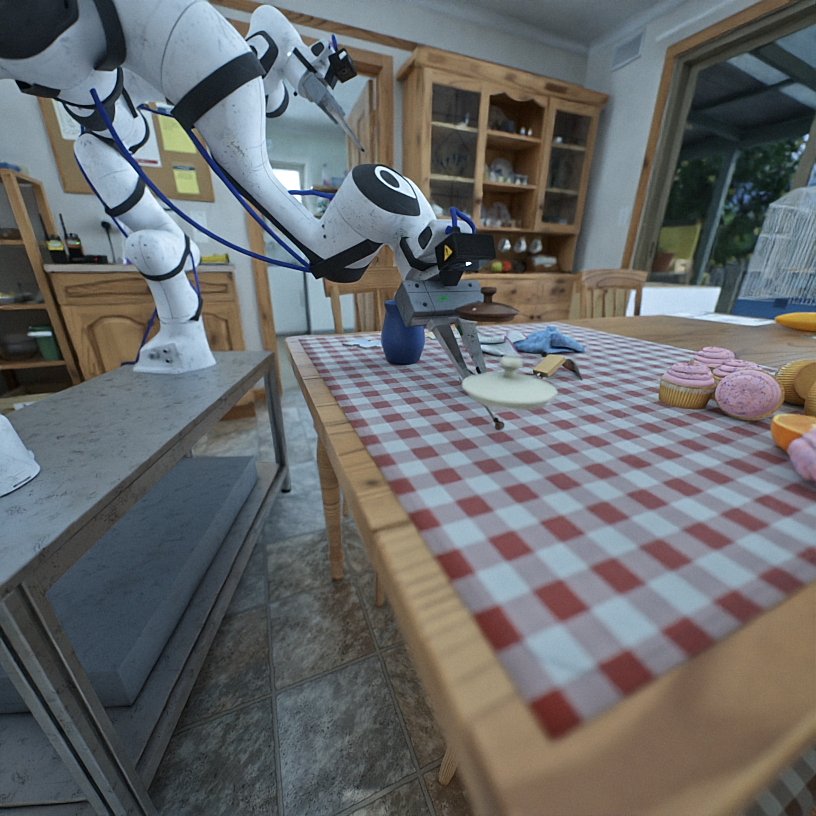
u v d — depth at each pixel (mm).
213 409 857
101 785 505
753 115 1906
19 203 1554
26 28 323
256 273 2260
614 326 1098
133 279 1786
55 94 409
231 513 1120
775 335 998
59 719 446
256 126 455
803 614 195
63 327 1768
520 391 300
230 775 690
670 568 222
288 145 4304
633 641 179
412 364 656
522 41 2402
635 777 132
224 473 1218
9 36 321
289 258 4728
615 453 357
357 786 679
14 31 320
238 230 2159
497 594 204
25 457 550
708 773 133
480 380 324
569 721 147
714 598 203
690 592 206
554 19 2289
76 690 463
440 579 214
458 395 507
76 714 457
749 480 315
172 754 718
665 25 2136
